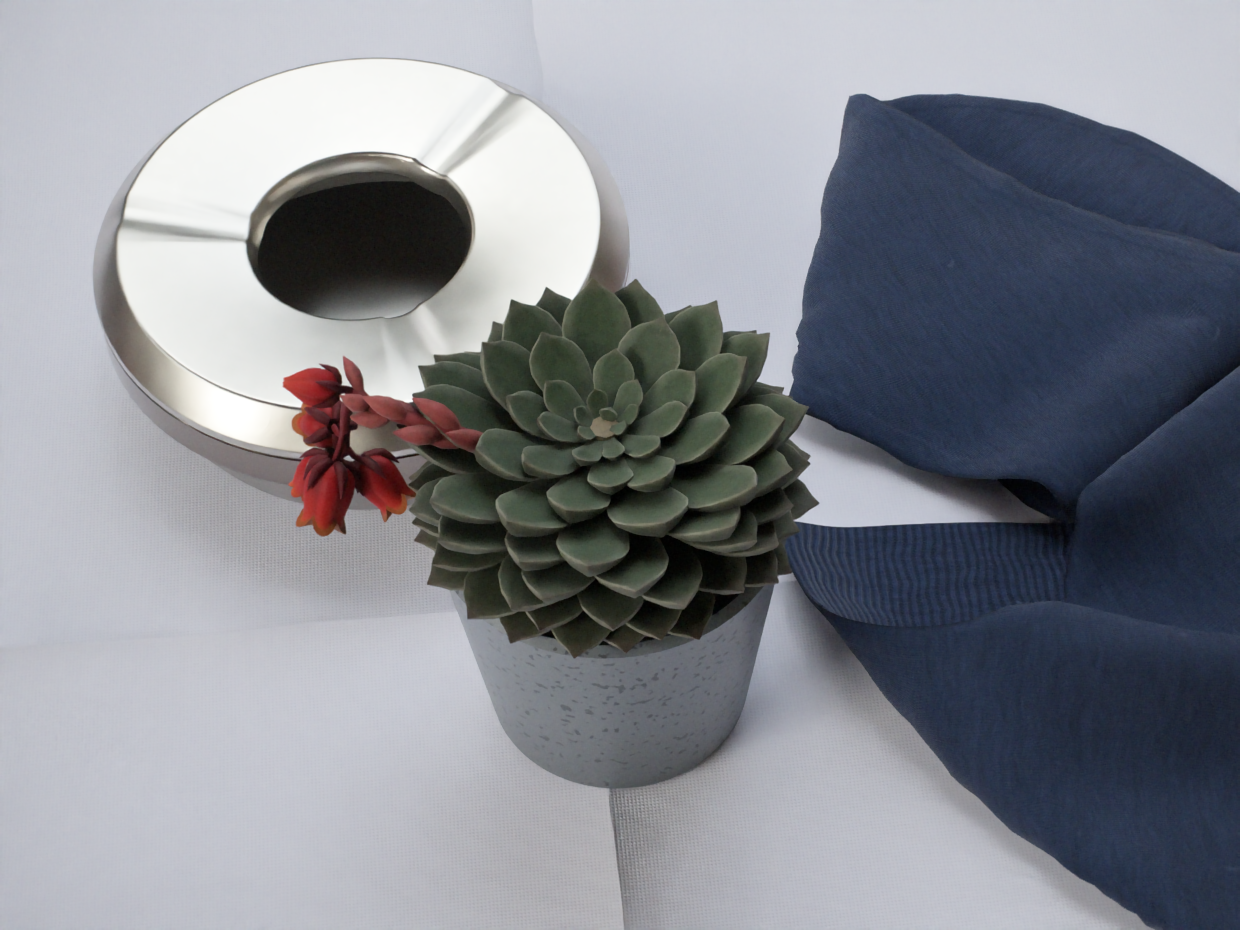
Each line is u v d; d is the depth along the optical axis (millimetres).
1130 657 552
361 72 640
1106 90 691
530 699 540
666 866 556
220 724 578
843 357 624
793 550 592
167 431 597
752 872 555
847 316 631
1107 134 678
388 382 583
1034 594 594
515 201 617
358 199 665
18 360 640
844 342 627
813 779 569
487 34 705
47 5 713
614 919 549
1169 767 558
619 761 555
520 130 629
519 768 571
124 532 609
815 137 682
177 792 568
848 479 616
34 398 633
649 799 566
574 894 553
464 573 518
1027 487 611
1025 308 635
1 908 552
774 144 680
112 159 679
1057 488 594
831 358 624
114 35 706
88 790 569
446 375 522
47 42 705
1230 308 625
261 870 557
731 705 560
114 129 686
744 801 566
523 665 528
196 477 618
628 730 543
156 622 594
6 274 657
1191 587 592
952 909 550
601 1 712
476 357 529
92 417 629
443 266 651
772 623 593
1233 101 688
